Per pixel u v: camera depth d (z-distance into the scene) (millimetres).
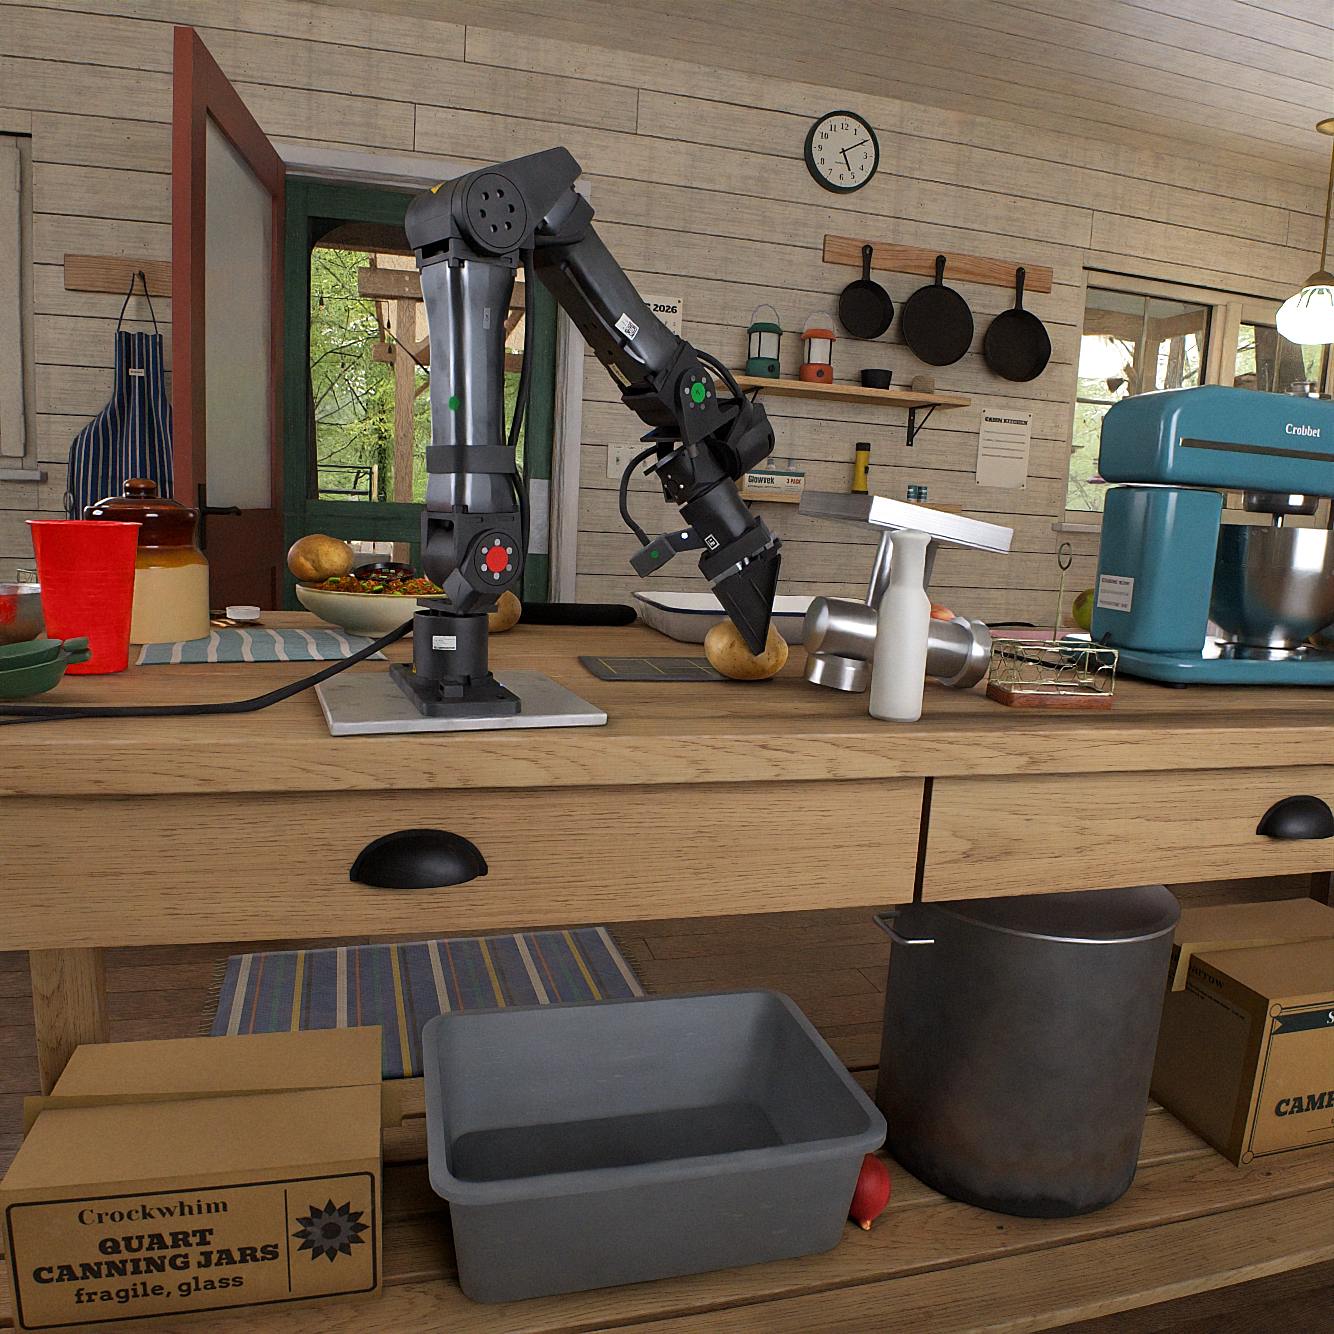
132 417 2793
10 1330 974
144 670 907
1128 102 3184
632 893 811
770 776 782
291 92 2834
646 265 3186
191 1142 1033
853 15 2748
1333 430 1165
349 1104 1121
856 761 800
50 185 2711
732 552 945
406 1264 1115
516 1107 1382
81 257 2745
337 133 2885
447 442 781
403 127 2929
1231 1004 1377
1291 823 963
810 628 993
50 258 2743
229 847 721
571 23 2884
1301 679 1143
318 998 2089
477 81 2960
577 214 803
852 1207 1213
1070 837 917
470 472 775
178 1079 1145
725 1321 1059
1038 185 3494
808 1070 1336
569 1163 1308
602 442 3245
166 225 2808
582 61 3028
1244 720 941
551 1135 1365
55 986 1337
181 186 2033
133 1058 1180
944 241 3437
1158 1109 1499
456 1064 1353
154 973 2162
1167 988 1499
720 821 821
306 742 685
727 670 990
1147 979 1212
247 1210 1005
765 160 3229
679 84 3116
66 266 2739
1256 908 1644
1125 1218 1246
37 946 697
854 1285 1135
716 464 965
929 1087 1286
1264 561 1169
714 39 2944
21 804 679
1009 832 898
